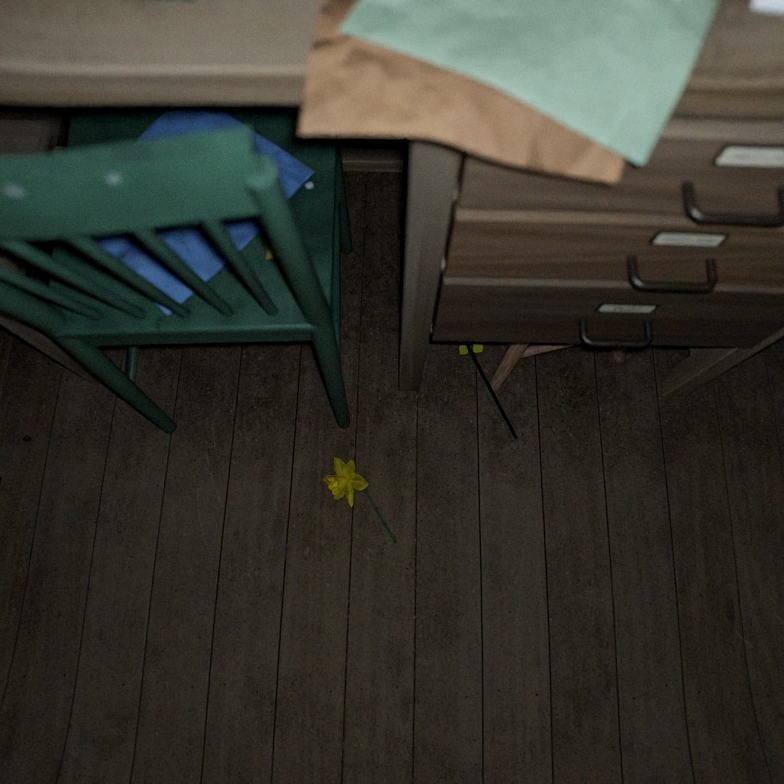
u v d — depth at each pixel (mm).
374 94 406
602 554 1142
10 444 1200
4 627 1100
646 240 626
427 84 407
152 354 1256
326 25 424
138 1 433
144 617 1107
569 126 418
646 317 815
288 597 1119
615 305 779
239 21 428
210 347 1261
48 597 1116
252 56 418
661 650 1092
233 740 1048
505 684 1076
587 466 1191
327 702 1067
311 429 1211
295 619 1108
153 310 790
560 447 1201
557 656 1090
